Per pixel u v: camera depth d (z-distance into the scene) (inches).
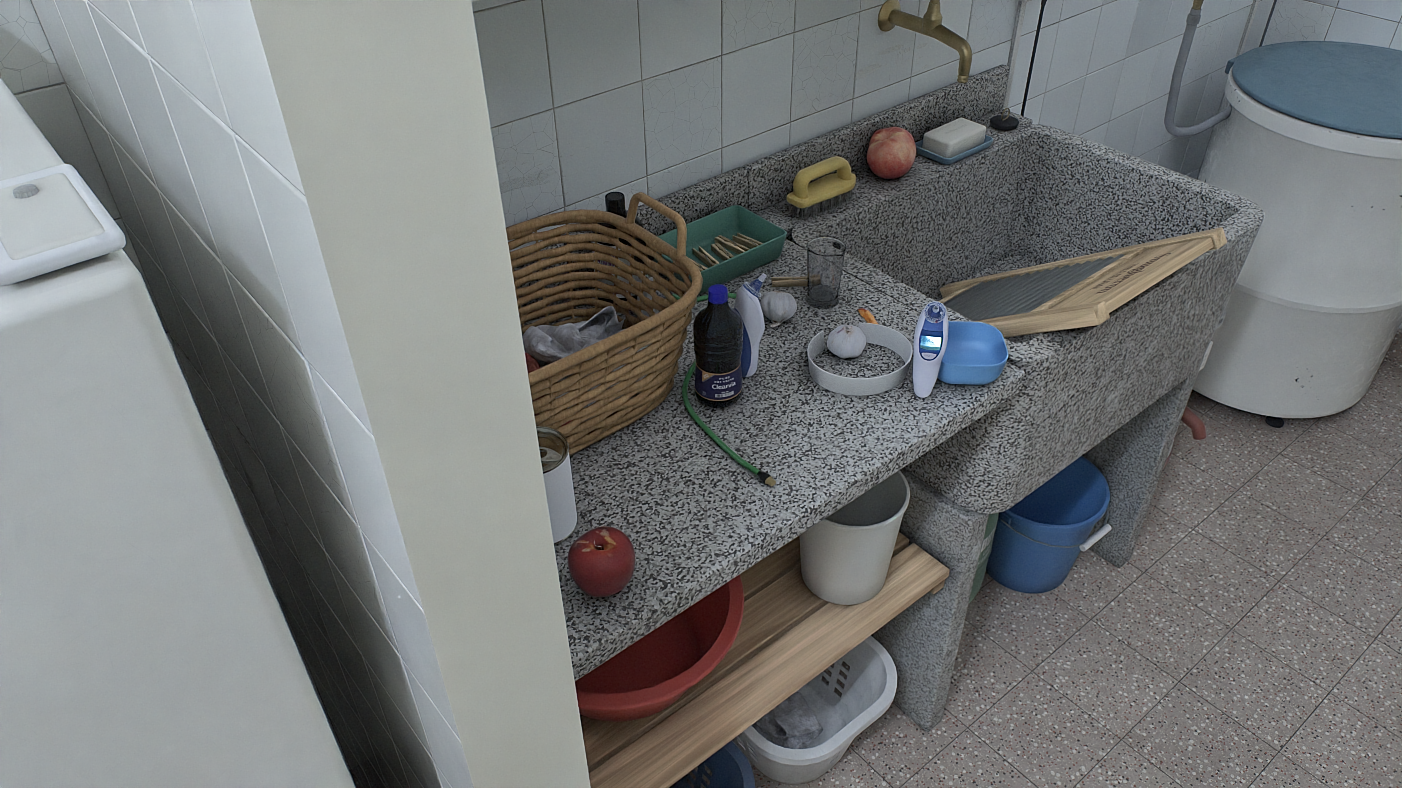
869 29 67.15
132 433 21.22
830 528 57.51
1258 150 88.34
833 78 67.20
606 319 54.68
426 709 32.31
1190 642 81.37
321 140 18.36
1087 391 60.39
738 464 47.68
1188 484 95.55
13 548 20.76
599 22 53.50
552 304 58.62
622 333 44.61
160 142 28.23
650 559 43.10
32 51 38.12
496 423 24.50
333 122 18.34
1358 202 84.89
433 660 27.80
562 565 42.91
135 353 20.45
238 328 30.74
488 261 22.04
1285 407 98.29
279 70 17.30
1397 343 108.24
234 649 25.69
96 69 31.82
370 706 44.54
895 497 61.21
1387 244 86.81
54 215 19.77
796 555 65.29
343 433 24.82
